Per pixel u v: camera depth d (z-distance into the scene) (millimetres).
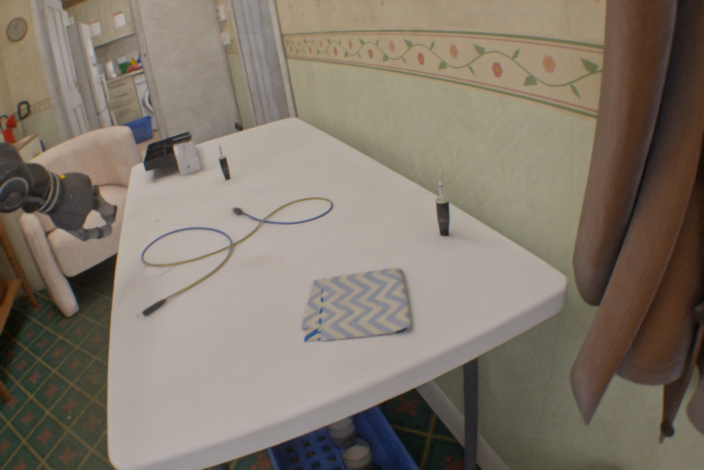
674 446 445
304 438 1249
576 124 500
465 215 727
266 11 2404
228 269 693
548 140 558
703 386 235
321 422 443
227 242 775
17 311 2140
